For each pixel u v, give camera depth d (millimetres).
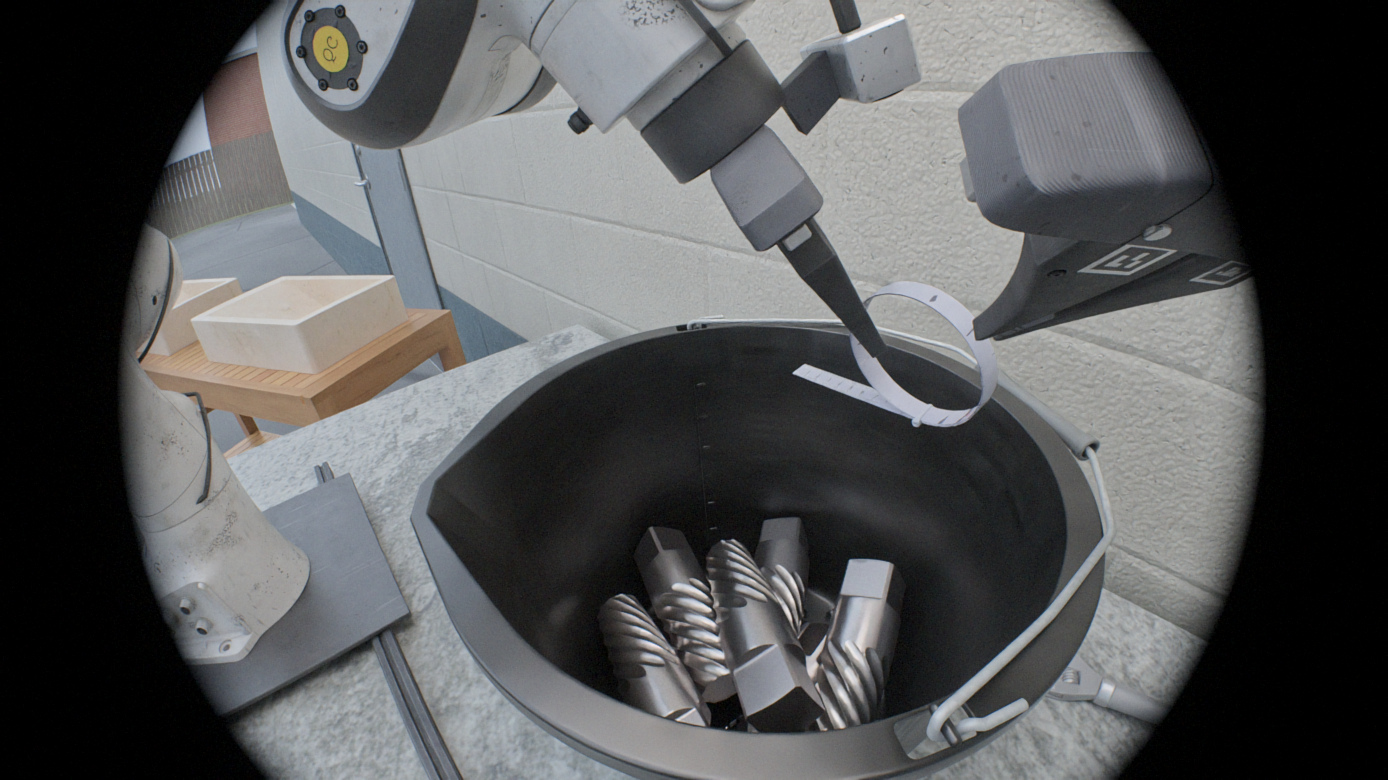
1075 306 156
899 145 481
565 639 323
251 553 424
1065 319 166
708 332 399
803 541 441
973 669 227
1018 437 267
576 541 368
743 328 398
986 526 285
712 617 352
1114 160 72
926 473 347
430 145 1492
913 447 356
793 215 170
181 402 366
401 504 624
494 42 193
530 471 318
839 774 129
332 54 167
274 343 994
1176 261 116
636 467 414
